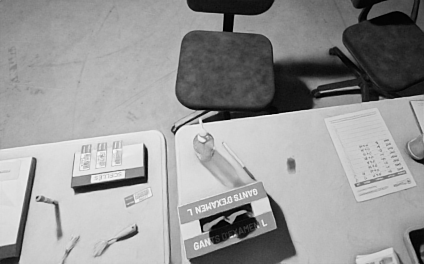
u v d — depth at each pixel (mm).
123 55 1921
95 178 818
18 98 1701
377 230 840
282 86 1917
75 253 743
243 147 928
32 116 1655
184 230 728
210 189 854
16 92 1719
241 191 788
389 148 972
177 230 1433
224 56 1404
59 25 1995
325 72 2008
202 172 876
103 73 1839
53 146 873
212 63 1376
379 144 976
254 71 1376
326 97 1906
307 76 1976
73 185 804
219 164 893
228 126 959
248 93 1312
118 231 777
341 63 2061
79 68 1841
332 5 2354
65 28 1987
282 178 890
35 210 783
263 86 1339
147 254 757
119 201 814
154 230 786
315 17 2267
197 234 726
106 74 1837
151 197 827
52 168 842
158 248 766
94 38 1968
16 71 1788
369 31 1580
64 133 1623
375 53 1504
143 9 2141
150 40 2004
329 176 907
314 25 2223
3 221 745
